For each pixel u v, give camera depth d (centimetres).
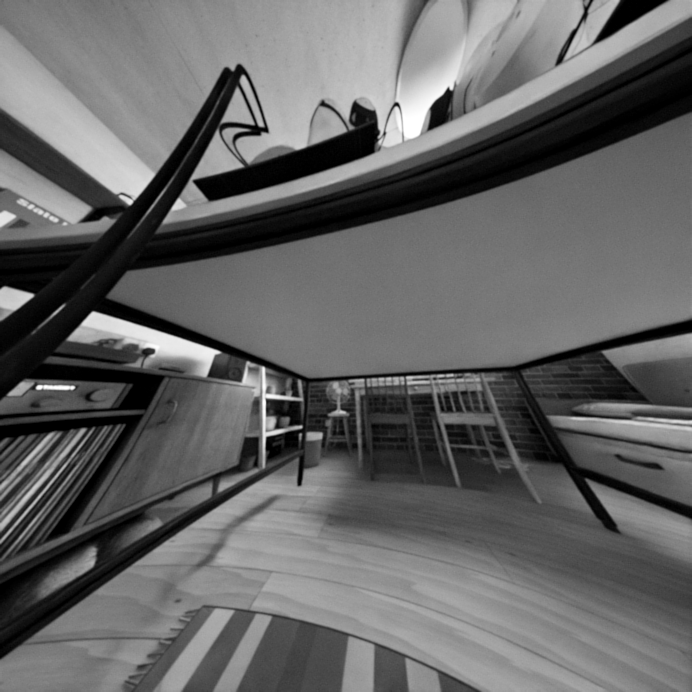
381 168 20.2
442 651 43.0
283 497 101.4
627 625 53.7
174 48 97.9
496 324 57.9
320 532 72.9
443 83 98.8
